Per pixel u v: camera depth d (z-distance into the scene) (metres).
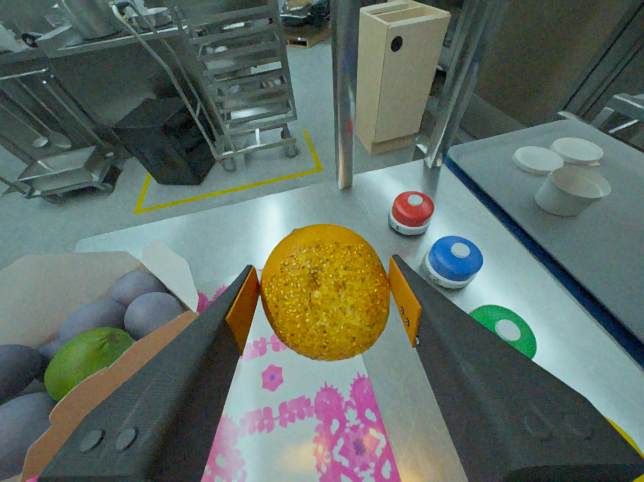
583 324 0.293
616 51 1.146
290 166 2.011
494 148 0.572
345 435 0.250
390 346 0.300
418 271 0.358
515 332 0.245
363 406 0.263
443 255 0.315
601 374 0.262
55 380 0.196
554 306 0.309
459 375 0.063
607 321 0.328
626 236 0.399
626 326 0.308
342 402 0.267
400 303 0.108
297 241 0.118
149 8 1.913
